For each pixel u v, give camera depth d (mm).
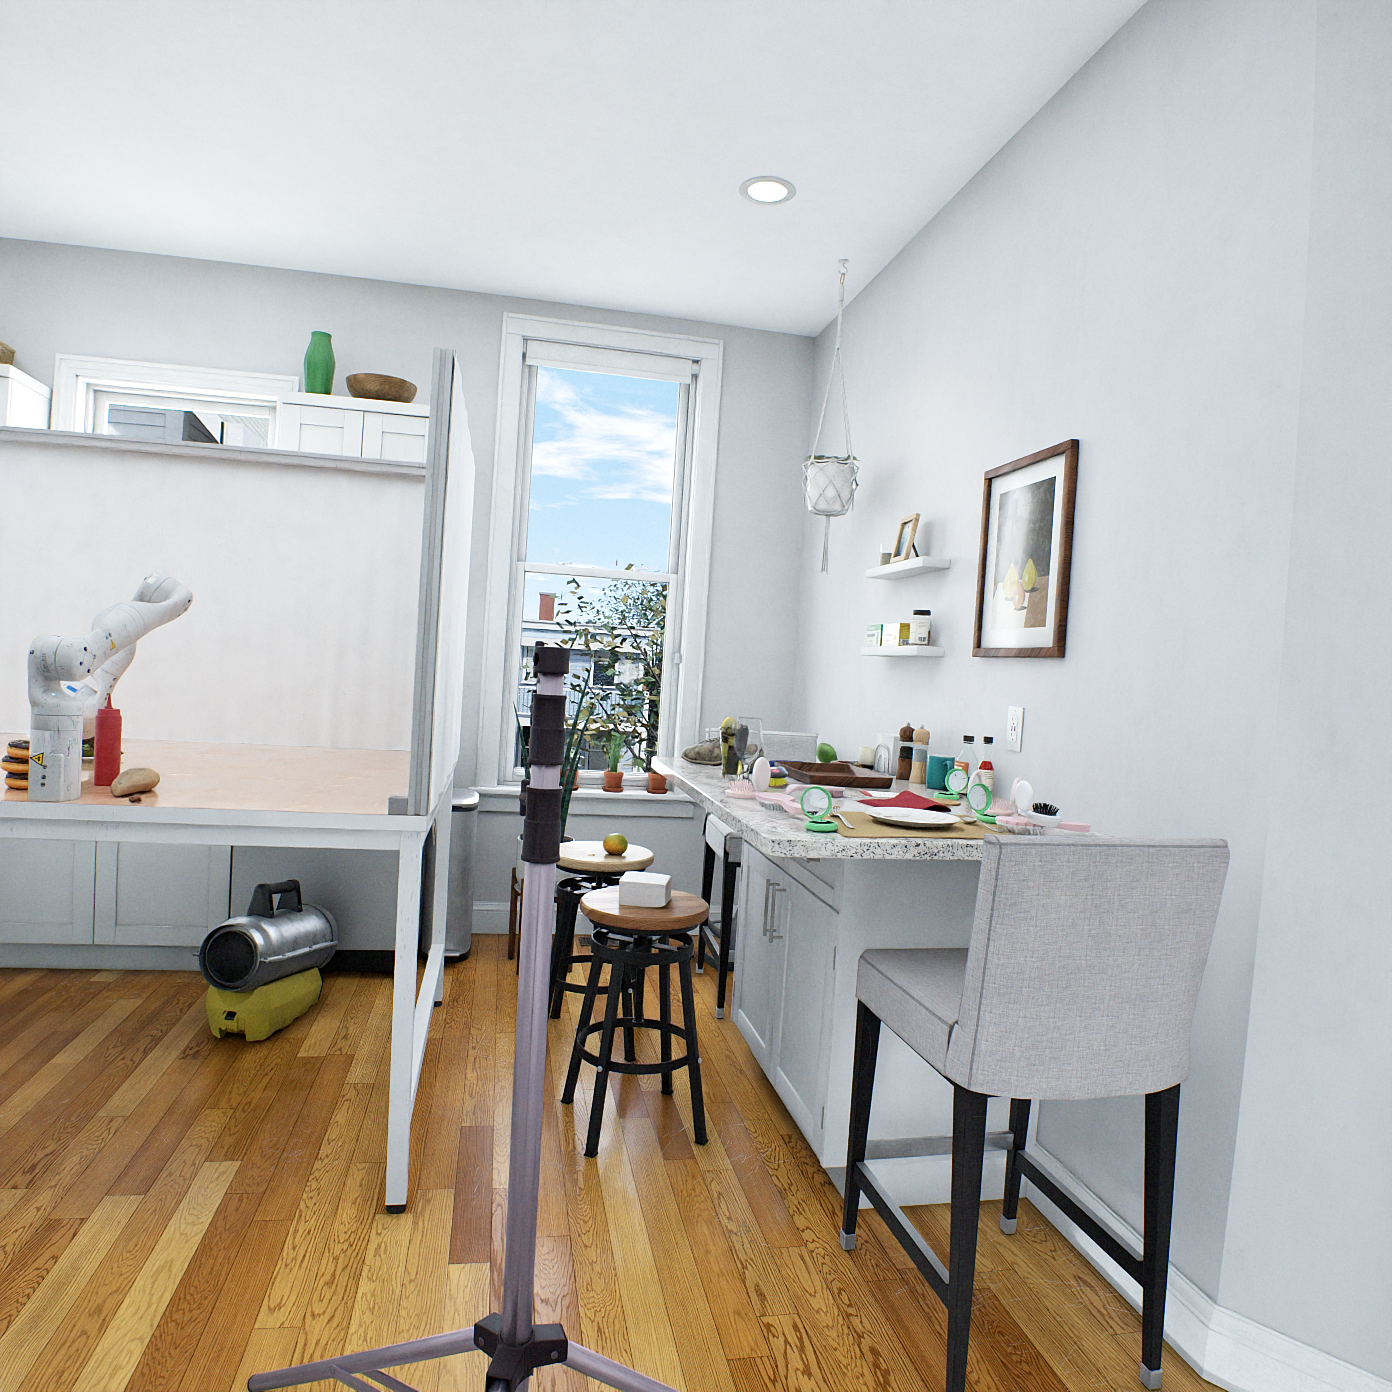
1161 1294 1598
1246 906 1632
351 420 3595
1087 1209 1806
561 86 2488
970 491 2738
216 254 3709
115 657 2193
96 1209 1916
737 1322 1726
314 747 3122
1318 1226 1520
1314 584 1554
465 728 4055
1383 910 1474
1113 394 2088
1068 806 2179
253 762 2635
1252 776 1637
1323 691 1542
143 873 3270
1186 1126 1737
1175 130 1909
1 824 1810
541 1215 2031
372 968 3504
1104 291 2136
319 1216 1964
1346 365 1523
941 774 2679
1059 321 2316
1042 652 2280
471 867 3725
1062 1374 1626
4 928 3179
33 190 3205
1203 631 1777
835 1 2096
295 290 3837
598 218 3247
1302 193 1577
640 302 3996
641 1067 2326
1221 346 1761
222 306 3785
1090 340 2183
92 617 2992
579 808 4150
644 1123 2482
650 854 3009
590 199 3113
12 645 2951
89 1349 1526
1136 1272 1646
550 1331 1093
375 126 2728
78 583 2978
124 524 2997
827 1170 2281
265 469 3078
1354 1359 1474
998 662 2531
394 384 3665
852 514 3694
